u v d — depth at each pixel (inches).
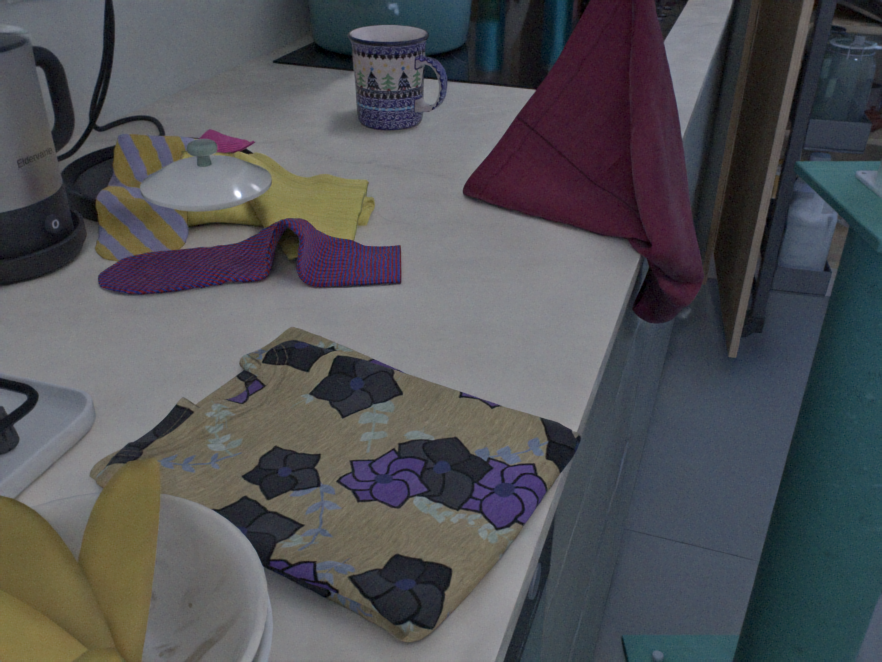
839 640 44.34
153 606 13.64
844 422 38.48
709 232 101.55
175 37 43.54
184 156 31.90
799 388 85.97
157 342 23.34
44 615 10.91
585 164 30.52
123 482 13.50
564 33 56.52
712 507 70.98
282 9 52.77
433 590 15.00
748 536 68.16
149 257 27.35
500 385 21.71
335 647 14.84
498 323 24.38
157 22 42.05
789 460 42.63
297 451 18.73
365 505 17.16
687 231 29.56
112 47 34.13
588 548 35.43
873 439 38.03
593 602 44.68
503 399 21.19
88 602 11.20
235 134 38.60
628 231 28.64
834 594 42.72
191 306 25.07
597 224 29.24
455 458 18.38
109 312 24.72
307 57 50.33
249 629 11.65
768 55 80.19
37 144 25.35
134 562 11.81
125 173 31.69
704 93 61.83
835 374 38.19
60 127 28.67
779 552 44.07
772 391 85.47
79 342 23.31
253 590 12.20
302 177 33.51
